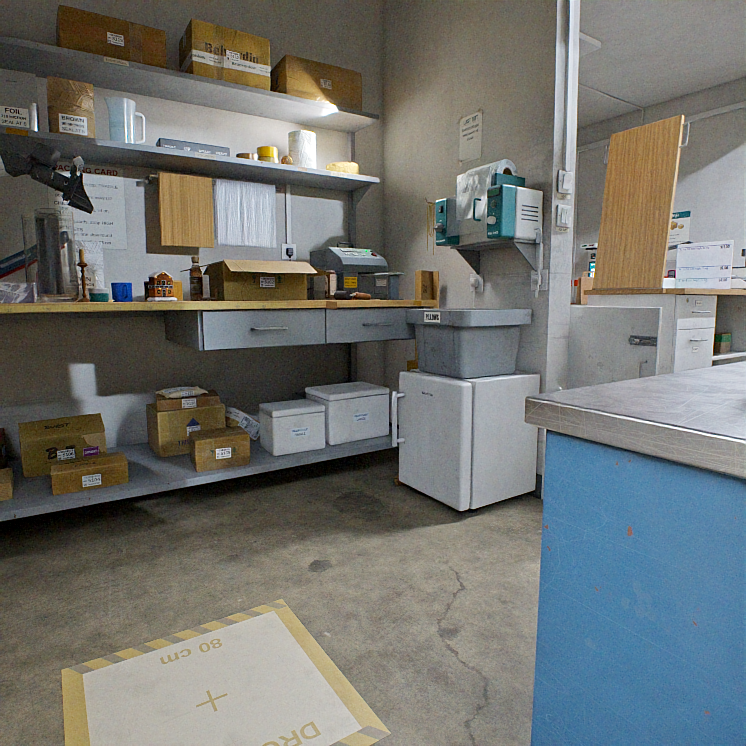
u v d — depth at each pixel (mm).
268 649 1248
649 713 361
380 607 1424
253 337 1938
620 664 379
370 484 2386
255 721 1028
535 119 2065
